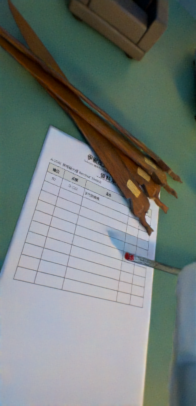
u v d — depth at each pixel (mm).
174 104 333
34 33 219
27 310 165
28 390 153
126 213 234
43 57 218
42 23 242
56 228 192
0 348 151
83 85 250
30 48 214
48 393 159
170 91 337
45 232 187
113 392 182
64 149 216
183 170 305
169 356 219
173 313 235
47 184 198
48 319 171
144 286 224
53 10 255
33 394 154
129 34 271
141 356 203
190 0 434
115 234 221
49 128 213
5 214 174
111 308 200
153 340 214
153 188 251
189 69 384
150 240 243
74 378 170
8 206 177
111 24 264
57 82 213
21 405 149
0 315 156
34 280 173
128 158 245
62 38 251
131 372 195
